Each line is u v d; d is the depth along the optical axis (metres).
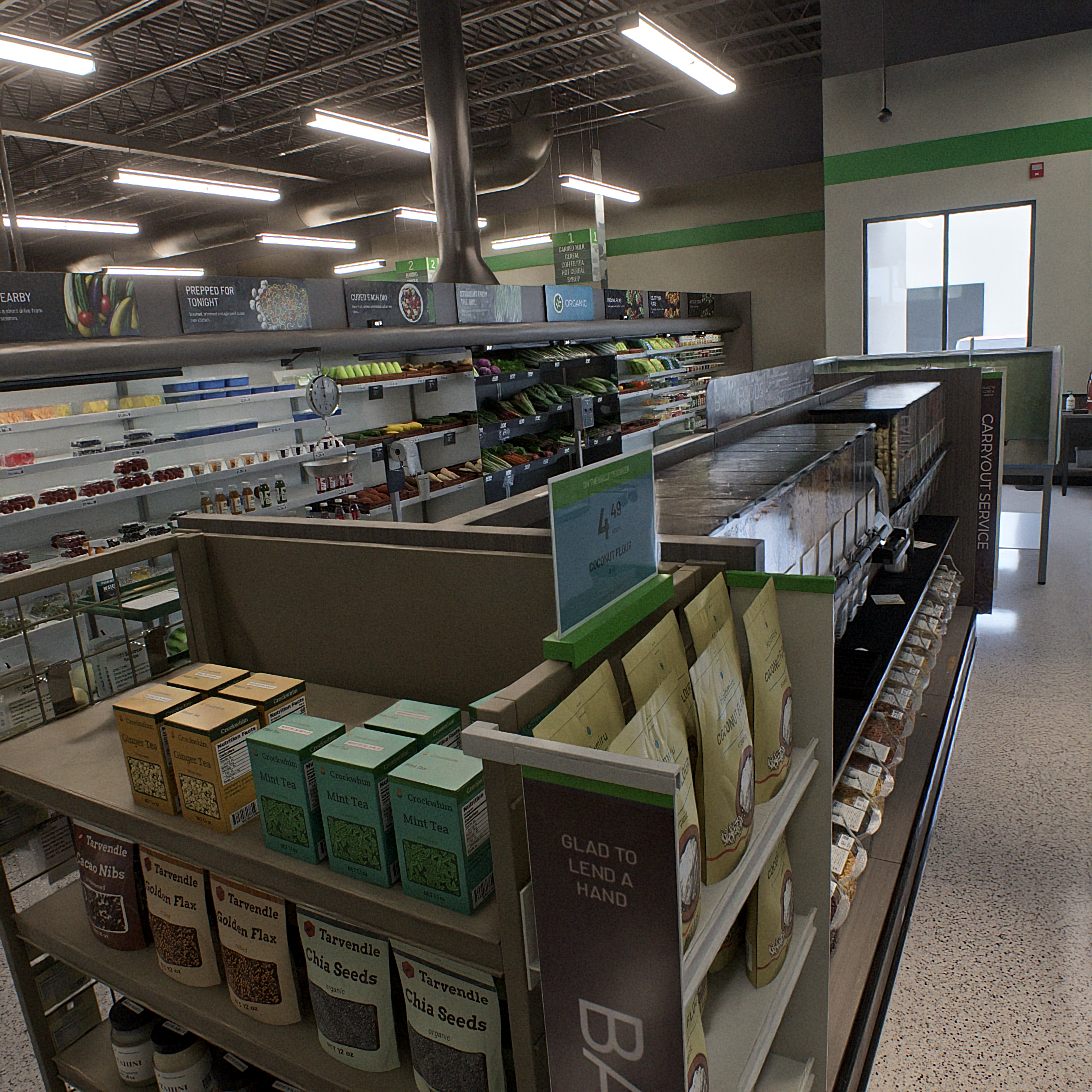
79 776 1.090
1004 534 6.138
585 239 14.283
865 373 4.388
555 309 7.602
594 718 0.710
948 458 4.300
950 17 8.355
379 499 5.657
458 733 0.898
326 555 1.324
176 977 1.073
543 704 0.703
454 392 6.439
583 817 0.606
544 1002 0.671
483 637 1.206
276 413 5.491
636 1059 0.637
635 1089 0.645
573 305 7.878
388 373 5.811
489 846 0.785
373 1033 0.904
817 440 2.250
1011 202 8.531
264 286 4.819
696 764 0.777
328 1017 0.922
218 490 4.564
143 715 0.954
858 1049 1.753
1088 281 8.322
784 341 11.142
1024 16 8.046
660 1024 0.617
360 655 1.339
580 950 0.638
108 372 3.829
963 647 3.856
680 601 0.956
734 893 0.760
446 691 1.266
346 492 5.349
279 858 0.876
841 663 2.515
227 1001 1.037
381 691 1.335
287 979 0.984
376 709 1.237
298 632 1.400
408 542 1.269
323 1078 0.910
